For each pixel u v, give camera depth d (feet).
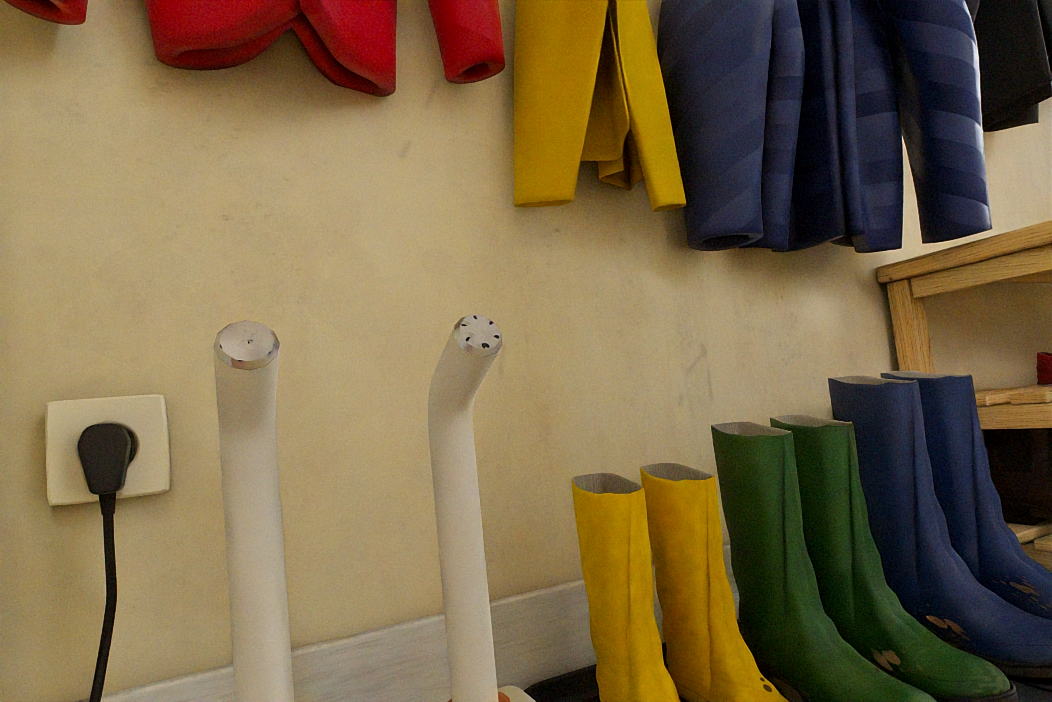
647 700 1.592
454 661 1.389
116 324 1.742
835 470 2.085
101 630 1.646
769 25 2.449
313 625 1.866
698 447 2.564
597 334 2.419
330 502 1.928
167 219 1.827
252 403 1.162
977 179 2.615
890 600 2.013
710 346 2.655
